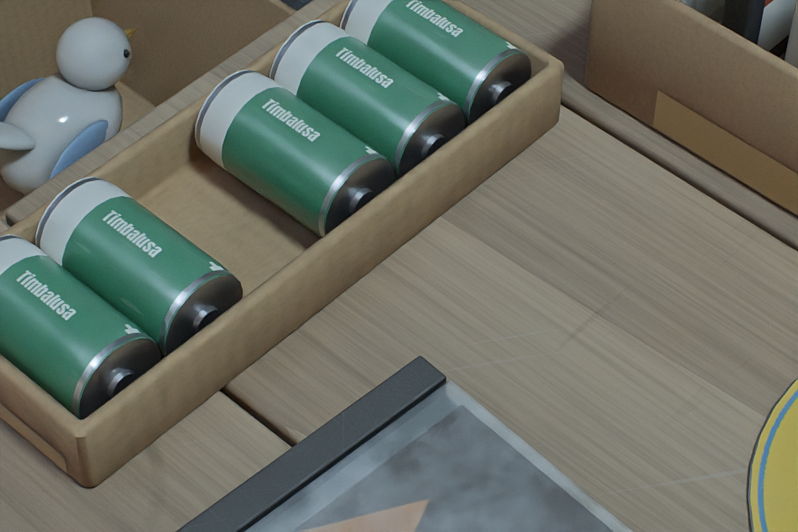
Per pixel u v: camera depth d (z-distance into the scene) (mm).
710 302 507
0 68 907
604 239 521
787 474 470
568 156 541
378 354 496
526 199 531
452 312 505
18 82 922
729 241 521
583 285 511
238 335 480
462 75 522
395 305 506
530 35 573
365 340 499
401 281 511
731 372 492
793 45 504
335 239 492
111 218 484
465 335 500
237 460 474
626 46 536
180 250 478
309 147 500
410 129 507
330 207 496
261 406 485
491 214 527
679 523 462
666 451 476
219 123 512
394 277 512
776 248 519
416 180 506
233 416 483
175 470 472
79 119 864
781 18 525
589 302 507
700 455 475
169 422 477
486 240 521
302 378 491
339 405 485
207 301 476
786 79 499
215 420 482
